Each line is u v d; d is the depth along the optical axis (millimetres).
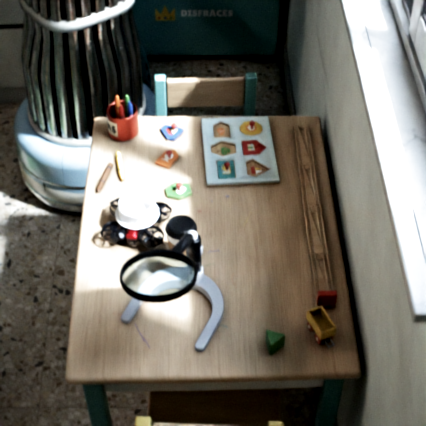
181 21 3048
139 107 2530
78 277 1789
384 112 1488
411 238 1284
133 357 1664
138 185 1995
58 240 2520
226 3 3015
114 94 2380
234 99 2303
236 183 2017
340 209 2015
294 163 2095
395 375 1462
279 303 1793
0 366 2192
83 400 2151
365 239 1717
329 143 2169
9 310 2322
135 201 1887
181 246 1640
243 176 2028
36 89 2345
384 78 1557
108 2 2216
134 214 1818
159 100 2262
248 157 2076
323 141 2166
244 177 2026
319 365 1694
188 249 1713
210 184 2006
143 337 1700
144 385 1712
